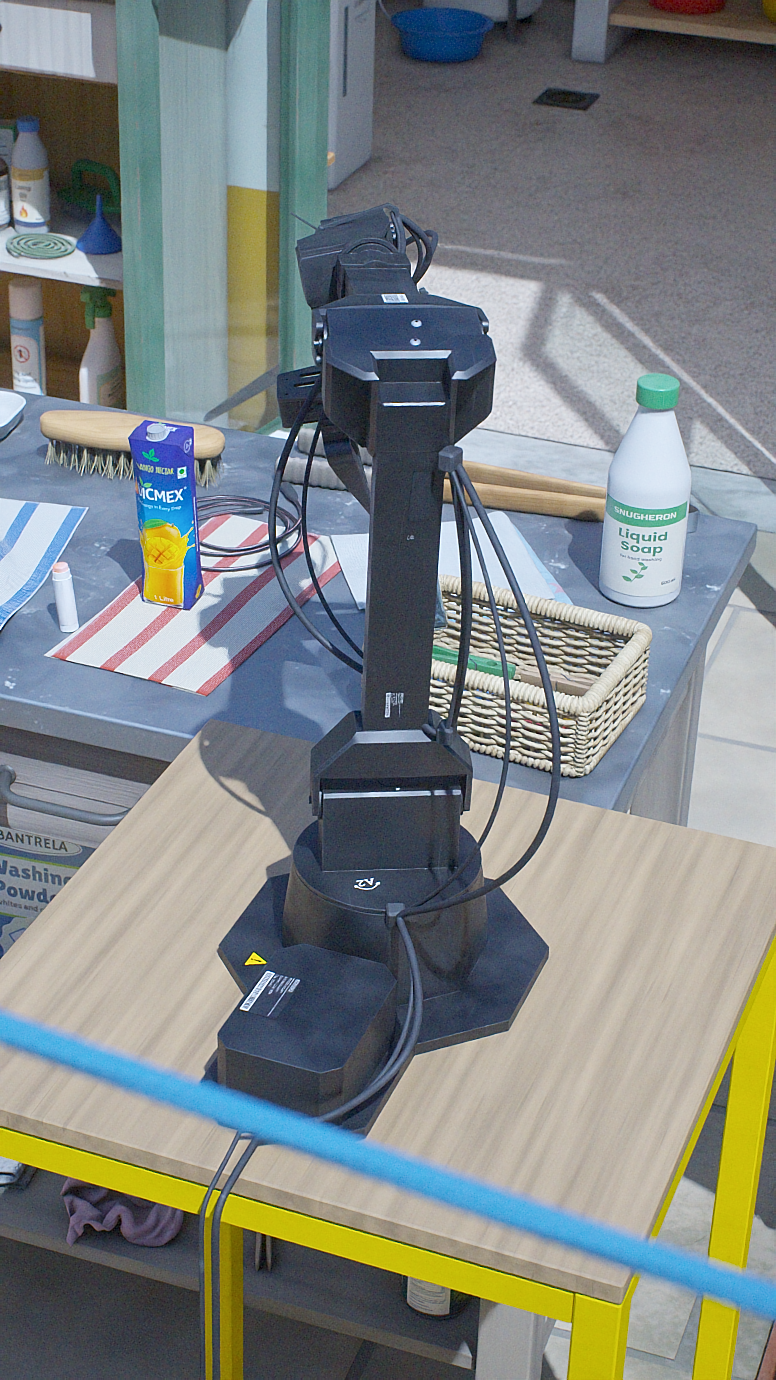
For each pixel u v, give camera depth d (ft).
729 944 5.432
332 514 7.431
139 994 5.210
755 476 14.133
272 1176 4.733
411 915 4.991
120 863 5.628
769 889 5.620
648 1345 8.173
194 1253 7.550
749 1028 5.937
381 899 5.076
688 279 16.707
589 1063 5.059
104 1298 8.283
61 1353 8.063
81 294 13.166
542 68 20.915
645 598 6.949
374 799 5.076
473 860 5.210
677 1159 4.826
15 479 7.571
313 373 5.833
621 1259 1.333
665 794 7.746
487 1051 5.082
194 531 6.762
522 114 19.784
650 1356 8.145
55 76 12.262
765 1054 5.957
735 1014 5.218
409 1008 4.897
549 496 7.428
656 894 5.589
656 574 6.912
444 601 6.663
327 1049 4.793
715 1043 5.129
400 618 4.807
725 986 5.299
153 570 6.815
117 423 7.556
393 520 4.659
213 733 6.131
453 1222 4.639
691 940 5.440
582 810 5.881
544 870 5.657
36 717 6.445
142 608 6.869
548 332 15.809
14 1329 8.149
